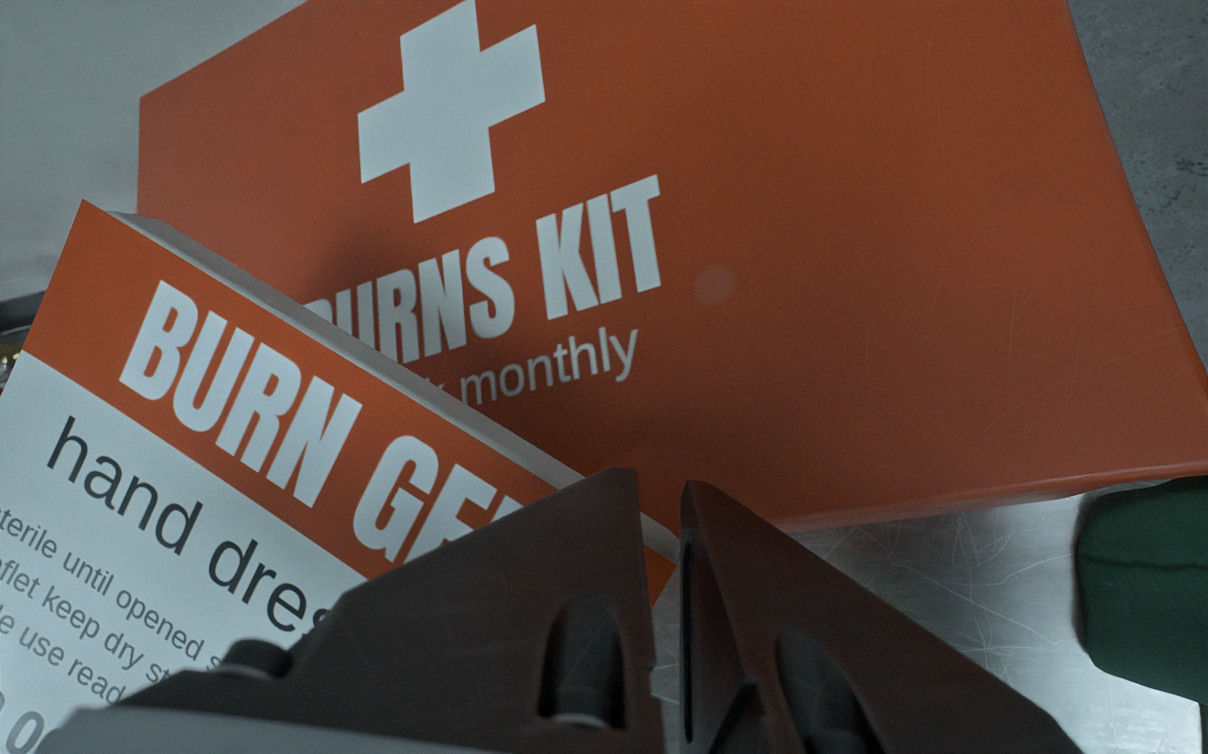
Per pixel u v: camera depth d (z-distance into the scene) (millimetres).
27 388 141
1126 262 127
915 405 138
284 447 127
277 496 128
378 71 230
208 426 131
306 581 127
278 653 59
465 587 73
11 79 368
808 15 165
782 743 60
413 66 222
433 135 212
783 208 158
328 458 125
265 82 256
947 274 140
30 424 142
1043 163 136
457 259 199
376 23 235
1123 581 192
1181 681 181
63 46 350
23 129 400
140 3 329
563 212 185
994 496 130
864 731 65
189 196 263
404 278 207
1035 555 208
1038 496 156
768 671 69
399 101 222
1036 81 140
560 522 92
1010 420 130
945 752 63
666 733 245
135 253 133
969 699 71
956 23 149
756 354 154
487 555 80
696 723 86
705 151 170
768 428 149
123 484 137
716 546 93
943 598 216
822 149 157
